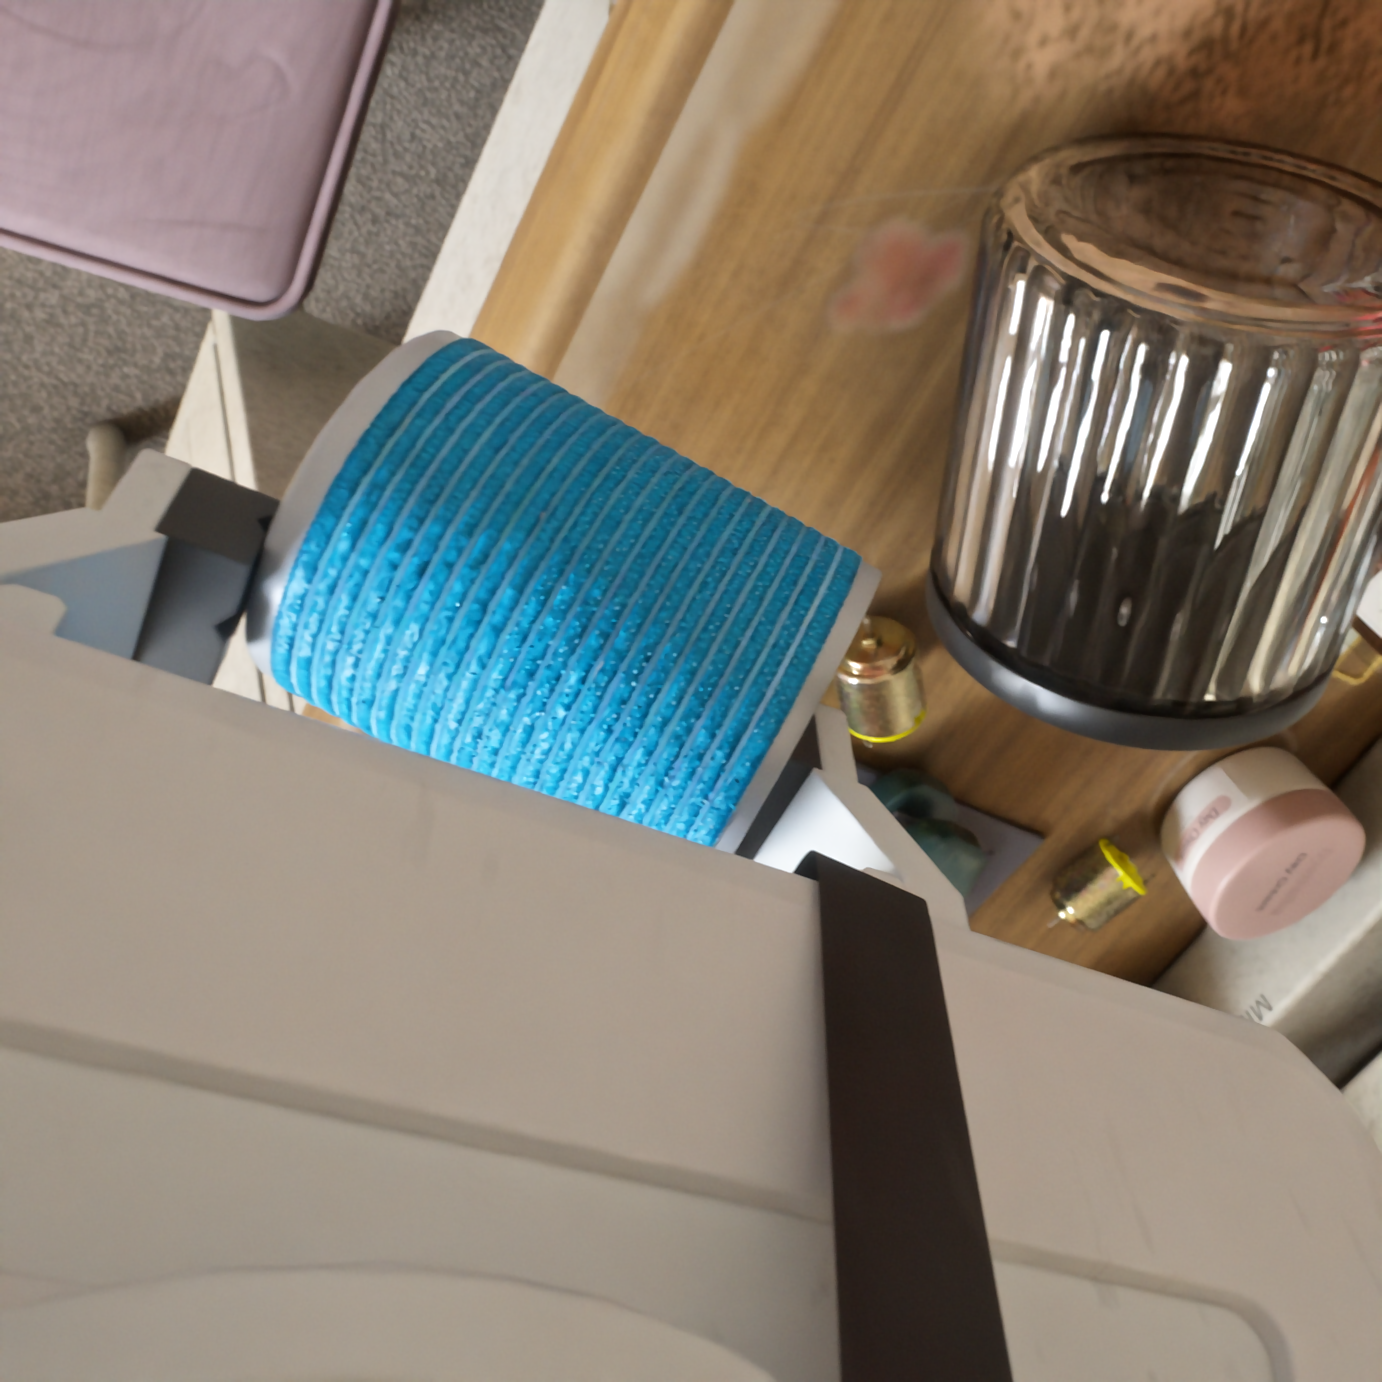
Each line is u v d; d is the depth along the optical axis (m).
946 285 0.309
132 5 0.458
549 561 0.145
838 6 0.260
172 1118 0.086
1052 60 0.283
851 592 0.157
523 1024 0.102
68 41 0.457
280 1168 0.087
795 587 0.153
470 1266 0.088
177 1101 0.087
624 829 0.125
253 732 0.110
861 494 0.340
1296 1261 0.127
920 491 0.347
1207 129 0.309
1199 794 0.473
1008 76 0.282
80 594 0.131
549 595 0.145
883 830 0.161
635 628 0.146
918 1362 0.085
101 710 0.103
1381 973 0.530
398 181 0.968
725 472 0.320
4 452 0.987
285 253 0.537
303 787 0.108
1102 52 0.286
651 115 0.260
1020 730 0.426
